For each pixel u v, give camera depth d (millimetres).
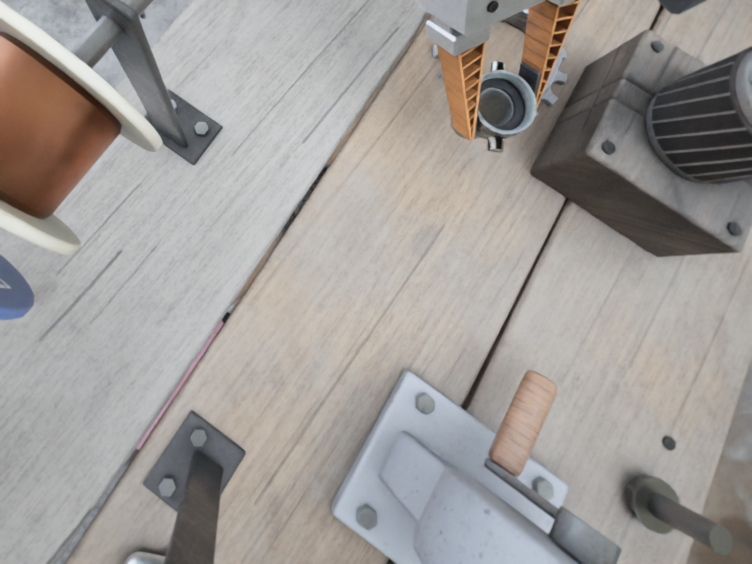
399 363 390
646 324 416
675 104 354
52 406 360
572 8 308
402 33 474
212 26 458
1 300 190
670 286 428
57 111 194
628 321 416
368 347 391
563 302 415
